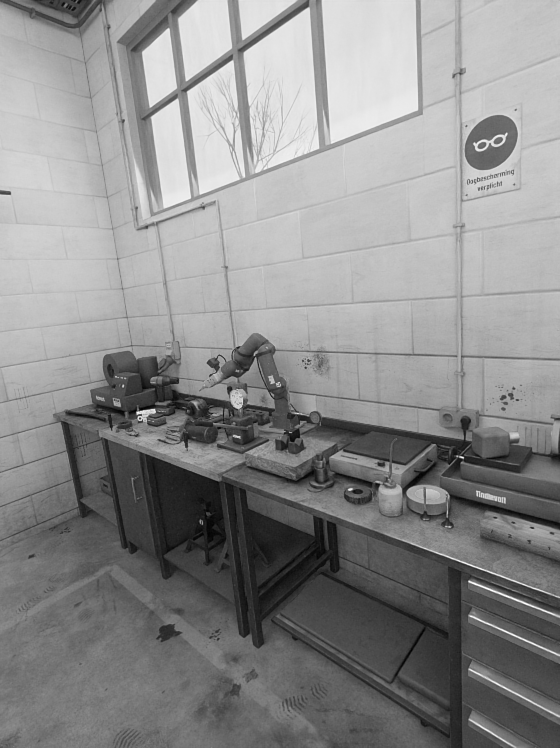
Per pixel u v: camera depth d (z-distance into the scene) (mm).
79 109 3175
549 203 1404
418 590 2103
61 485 3253
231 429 2082
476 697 1168
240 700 1694
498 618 1074
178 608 2237
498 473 1375
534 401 1561
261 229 2312
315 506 1437
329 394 2228
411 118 1650
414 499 1343
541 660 1020
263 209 2272
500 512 1296
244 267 2467
